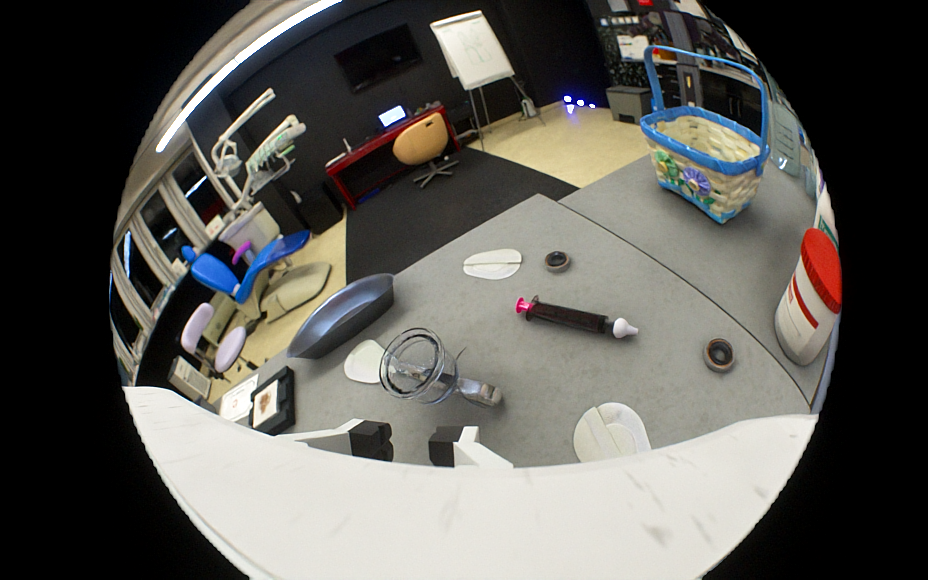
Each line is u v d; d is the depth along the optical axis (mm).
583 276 294
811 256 99
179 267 2276
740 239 255
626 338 228
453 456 76
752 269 223
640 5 1420
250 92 2287
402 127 3231
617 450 167
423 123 2594
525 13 2818
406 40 2727
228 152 2357
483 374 258
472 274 362
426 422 242
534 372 241
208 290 2787
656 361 202
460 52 2657
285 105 2676
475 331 297
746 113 1122
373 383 296
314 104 2864
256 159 1724
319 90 2778
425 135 2681
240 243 2416
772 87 762
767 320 181
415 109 3492
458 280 365
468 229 2151
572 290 287
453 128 3602
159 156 1521
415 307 359
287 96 2614
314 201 3275
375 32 2566
